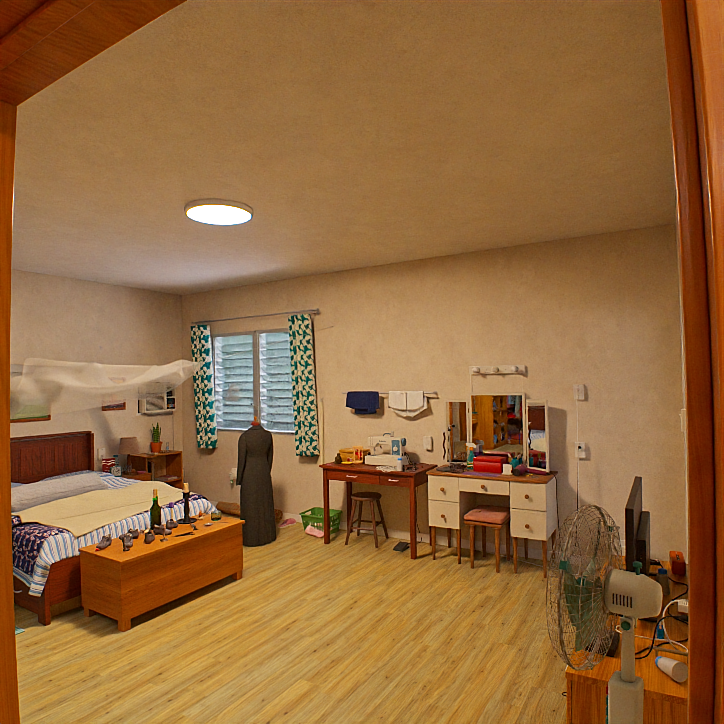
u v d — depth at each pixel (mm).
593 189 3137
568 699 1686
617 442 4042
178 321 6670
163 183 2927
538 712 2304
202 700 2446
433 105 2142
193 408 6564
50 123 2187
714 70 228
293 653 2892
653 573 2470
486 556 4438
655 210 3542
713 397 257
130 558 3179
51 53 738
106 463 5534
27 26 659
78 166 2647
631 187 3101
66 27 683
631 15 1577
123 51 1722
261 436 4962
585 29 1651
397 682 2587
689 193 270
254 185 3001
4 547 841
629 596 1324
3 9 639
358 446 4981
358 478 4716
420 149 2565
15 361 4939
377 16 1591
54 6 625
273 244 4326
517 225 3893
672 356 3854
